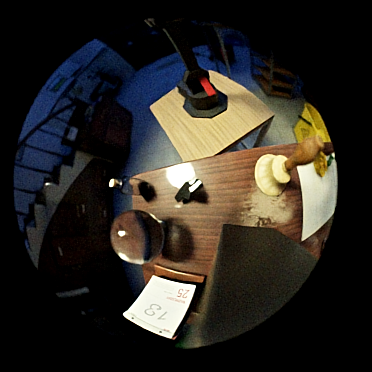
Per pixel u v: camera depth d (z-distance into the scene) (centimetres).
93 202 120.2
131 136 153.4
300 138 51.5
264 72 52.8
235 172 20.0
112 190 156.2
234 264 6.0
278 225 14.4
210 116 38.8
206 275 19.0
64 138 79.4
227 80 37.3
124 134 137.6
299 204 12.3
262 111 29.9
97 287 76.4
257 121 31.1
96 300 72.1
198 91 33.7
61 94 88.0
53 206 65.1
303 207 11.5
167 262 23.3
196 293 16.5
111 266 114.8
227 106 36.9
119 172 153.2
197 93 34.3
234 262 6.2
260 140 49.2
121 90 219.4
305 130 38.6
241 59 87.5
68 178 89.4
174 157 117.7
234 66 94.6
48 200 59.8
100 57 108.4
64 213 77.6
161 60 177.3
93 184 124.4
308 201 10.8
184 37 10.6
